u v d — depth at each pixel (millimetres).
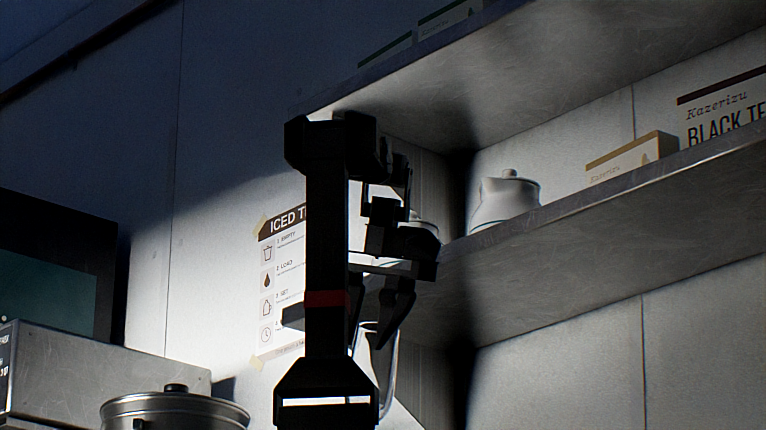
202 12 4010
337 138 1971
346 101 3013
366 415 1867
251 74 3793
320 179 1963
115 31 4273
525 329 2932
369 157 1977
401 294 2317
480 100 2980
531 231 2564
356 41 3528
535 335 2931
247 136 3747
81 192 4235
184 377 3499
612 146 2897
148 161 4032
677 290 2707
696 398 2622
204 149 3864
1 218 3832
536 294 2787
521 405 2915
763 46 2685
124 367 3430
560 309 2841
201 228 3796
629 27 2727
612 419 2747
